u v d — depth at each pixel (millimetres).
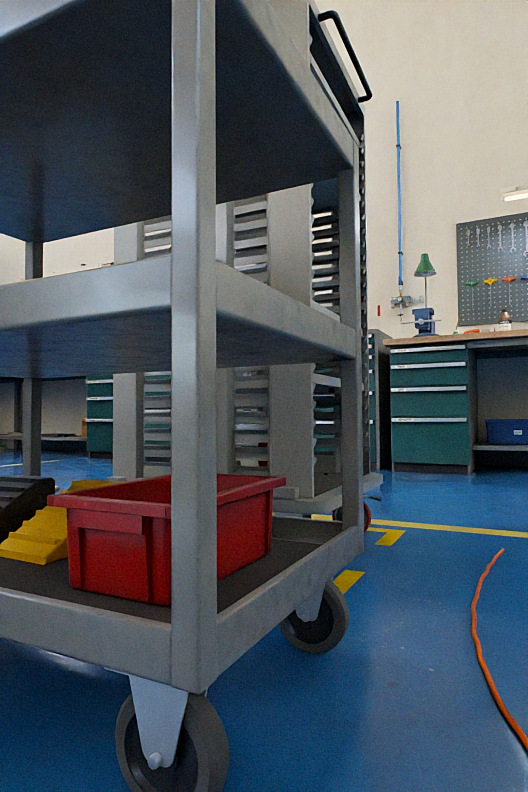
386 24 4365
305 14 1233
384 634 904
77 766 568
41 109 698
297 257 1222
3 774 556
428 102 4187
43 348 694
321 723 644
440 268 4103
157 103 686
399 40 4310
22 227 1132
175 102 452
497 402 3885
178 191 448
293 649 848
